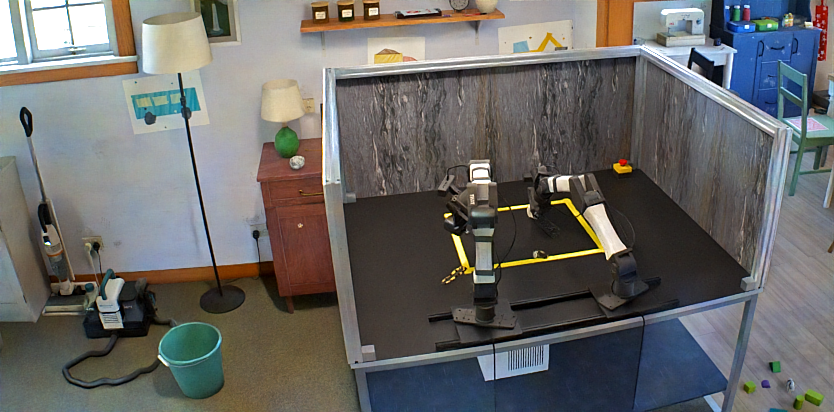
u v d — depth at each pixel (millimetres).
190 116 3236
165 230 3374
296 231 3107
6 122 2964
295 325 3178
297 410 2609
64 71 2974
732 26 5534
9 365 2601
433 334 2051
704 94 2510
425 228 2699
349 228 2691
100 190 3212
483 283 2047
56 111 3031
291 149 3152
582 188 2307
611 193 2984
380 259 2471
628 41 3238
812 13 6099
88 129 3106
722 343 3019
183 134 3253
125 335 2949
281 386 2746
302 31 3069
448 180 2296
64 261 3149
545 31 3596
